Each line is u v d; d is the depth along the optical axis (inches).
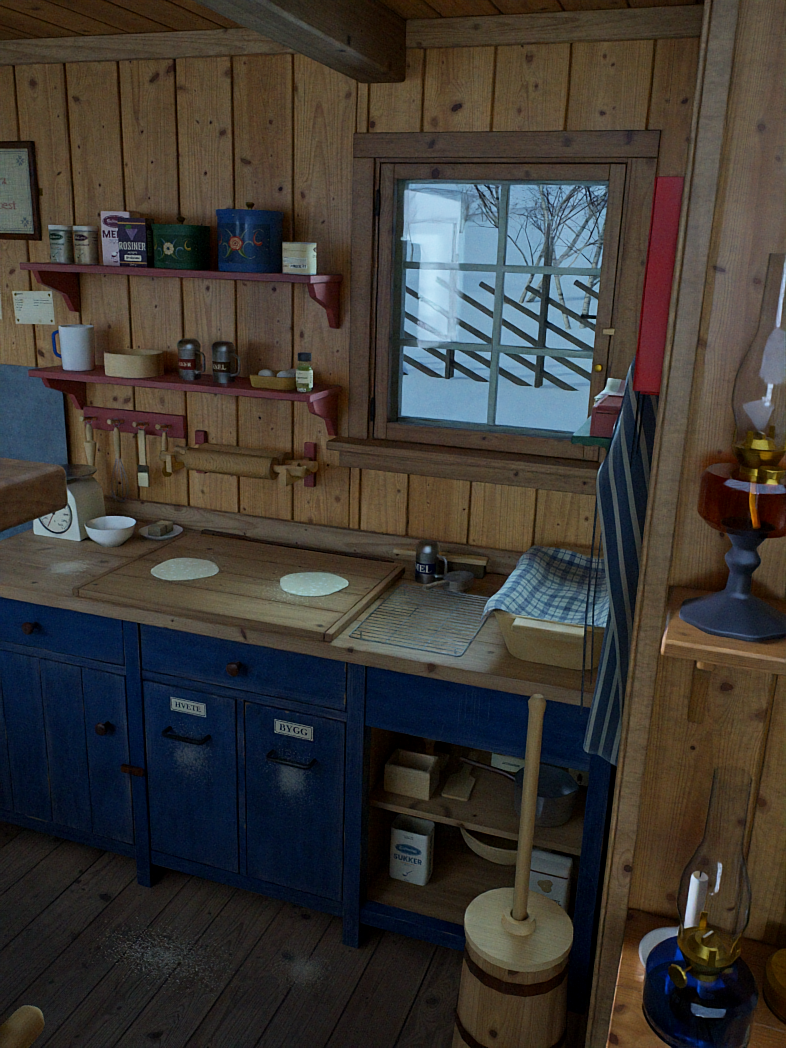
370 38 79.88
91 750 93.79
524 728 76.48
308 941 89.29
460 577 94.07
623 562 57.52
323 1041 78.06
